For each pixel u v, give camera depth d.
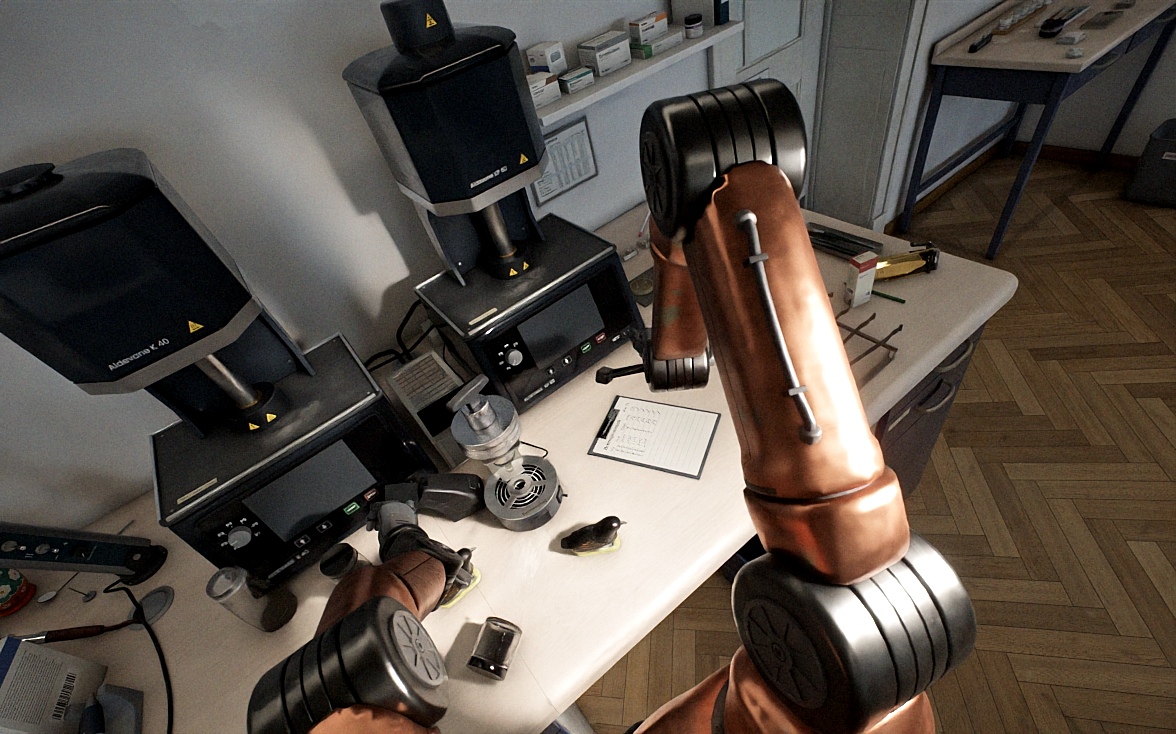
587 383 1.185
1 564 0.870
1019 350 2.160
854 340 1.111
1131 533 1.620
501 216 1.071
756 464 0.335
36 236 0.608
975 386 2.083
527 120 0.897
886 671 0.293
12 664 0.812
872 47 2.210
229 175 1.039
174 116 0.954
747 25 2.070
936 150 2.742
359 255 1.260
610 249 1.130
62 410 1.070
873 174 2.516
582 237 1.192
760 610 0.343
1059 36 2.118
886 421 1.163
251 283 1.153
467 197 0.899
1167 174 2.489
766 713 0.368
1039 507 1.720
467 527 0.985
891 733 0.334
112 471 1.176
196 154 0.996
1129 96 2.617
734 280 0.325
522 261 1.117
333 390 0.991
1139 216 2.560
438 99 0.791
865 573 0.307
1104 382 1.985
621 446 1.037
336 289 1.267
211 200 1.041
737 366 0.334
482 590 0.892
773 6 2.118
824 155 2.659
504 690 0.776
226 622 0.952
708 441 1.003
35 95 0.854
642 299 1.345
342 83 1.074
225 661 0.900
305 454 0.920
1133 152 2.773
